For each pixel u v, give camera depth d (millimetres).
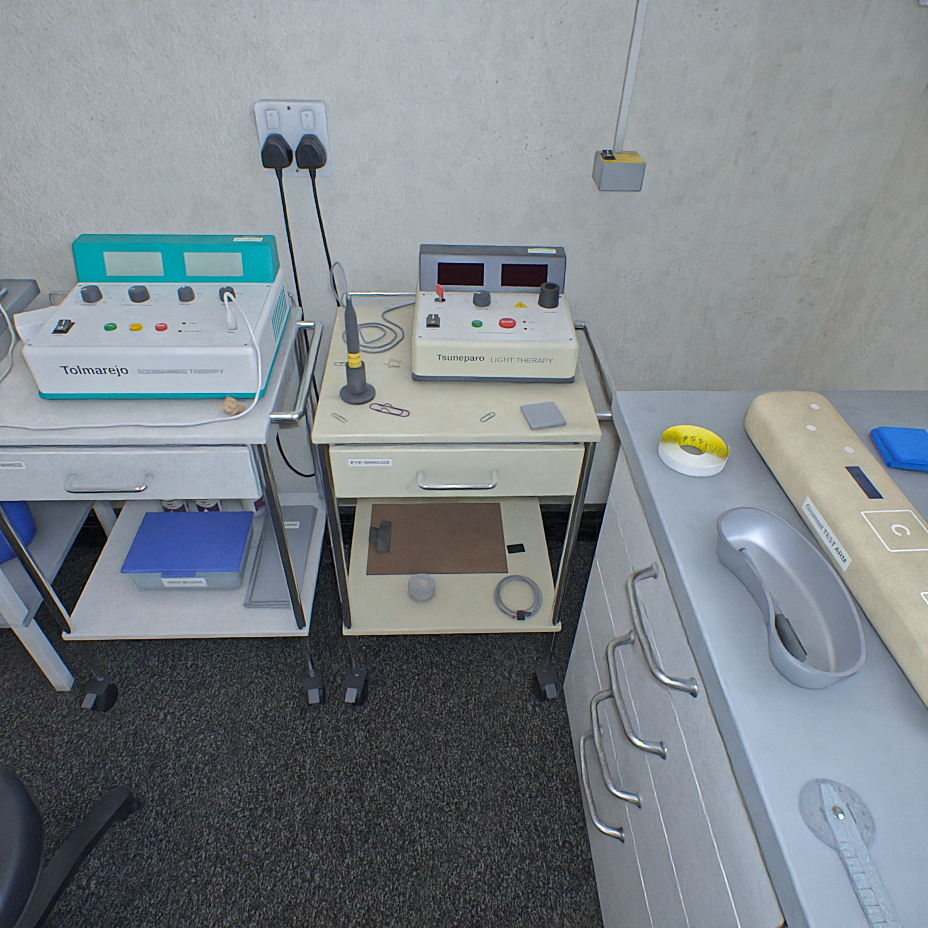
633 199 1306
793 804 512
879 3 1105
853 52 1151
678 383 1602
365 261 1371
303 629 1383
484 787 1406
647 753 864
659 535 745
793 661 561
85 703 1457
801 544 668
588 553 1901
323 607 1742
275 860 1294
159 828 1333
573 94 1179
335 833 1332
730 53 1146
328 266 1375
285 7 1080
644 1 1080
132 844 1310
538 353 1108
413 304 1439
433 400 1115
